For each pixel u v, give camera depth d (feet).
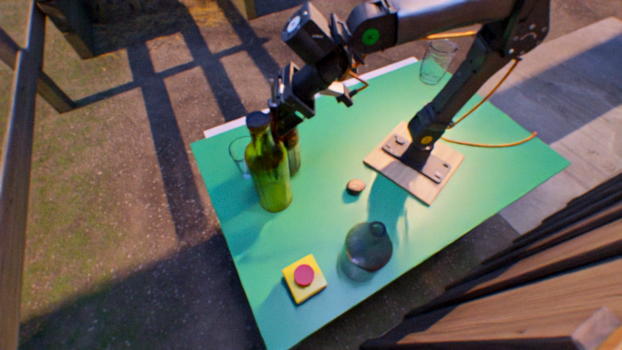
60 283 4.499
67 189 5.535
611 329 0.730
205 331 4.133
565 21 9.890
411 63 3.350
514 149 2.568
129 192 5.515
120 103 7.038
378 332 4.156
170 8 9.888
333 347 4.037
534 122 6.843
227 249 4.866
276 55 8.389
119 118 6.724
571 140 6.506
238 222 2.101
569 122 6.860
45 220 5.139
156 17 9.635
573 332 0.735
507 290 1.942
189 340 4.063
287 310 1.753
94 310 4.276
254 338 4.089
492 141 2.623
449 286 4.228
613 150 6.342
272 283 1.847
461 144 2.595
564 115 7.006
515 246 3.817
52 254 4.772
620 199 2.538
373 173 2.386
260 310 1.751
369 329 4.178
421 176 2.333
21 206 3.881
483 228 5.168
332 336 4.118
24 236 3.716
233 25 9.399
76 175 5.735
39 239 4.925
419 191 2.245
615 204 2.515
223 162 2.432
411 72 3.243
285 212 2.156
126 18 9.455
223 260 4.753
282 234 2.049
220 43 8.734
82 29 8.117
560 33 9.393
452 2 1.250
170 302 4.357
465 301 2.523
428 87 3.085
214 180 2.320
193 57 8.267
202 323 4.193
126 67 7.930
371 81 3.133
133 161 5.967
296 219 2.122
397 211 2.174
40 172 5.766
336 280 1.864
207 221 5.173
